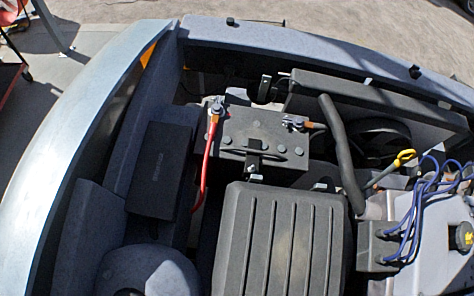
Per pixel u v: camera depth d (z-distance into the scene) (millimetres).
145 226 465
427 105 575
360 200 486
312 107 657
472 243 314
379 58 583
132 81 648
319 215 393
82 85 363
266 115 521
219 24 586
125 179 407
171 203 420
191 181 614
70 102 340
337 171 1254
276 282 345
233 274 347
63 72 1434
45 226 236
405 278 349
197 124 573
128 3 1768
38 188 256
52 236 406
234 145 487
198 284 382
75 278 254
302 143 498
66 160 282
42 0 1082
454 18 2319
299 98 630
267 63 643
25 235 221
